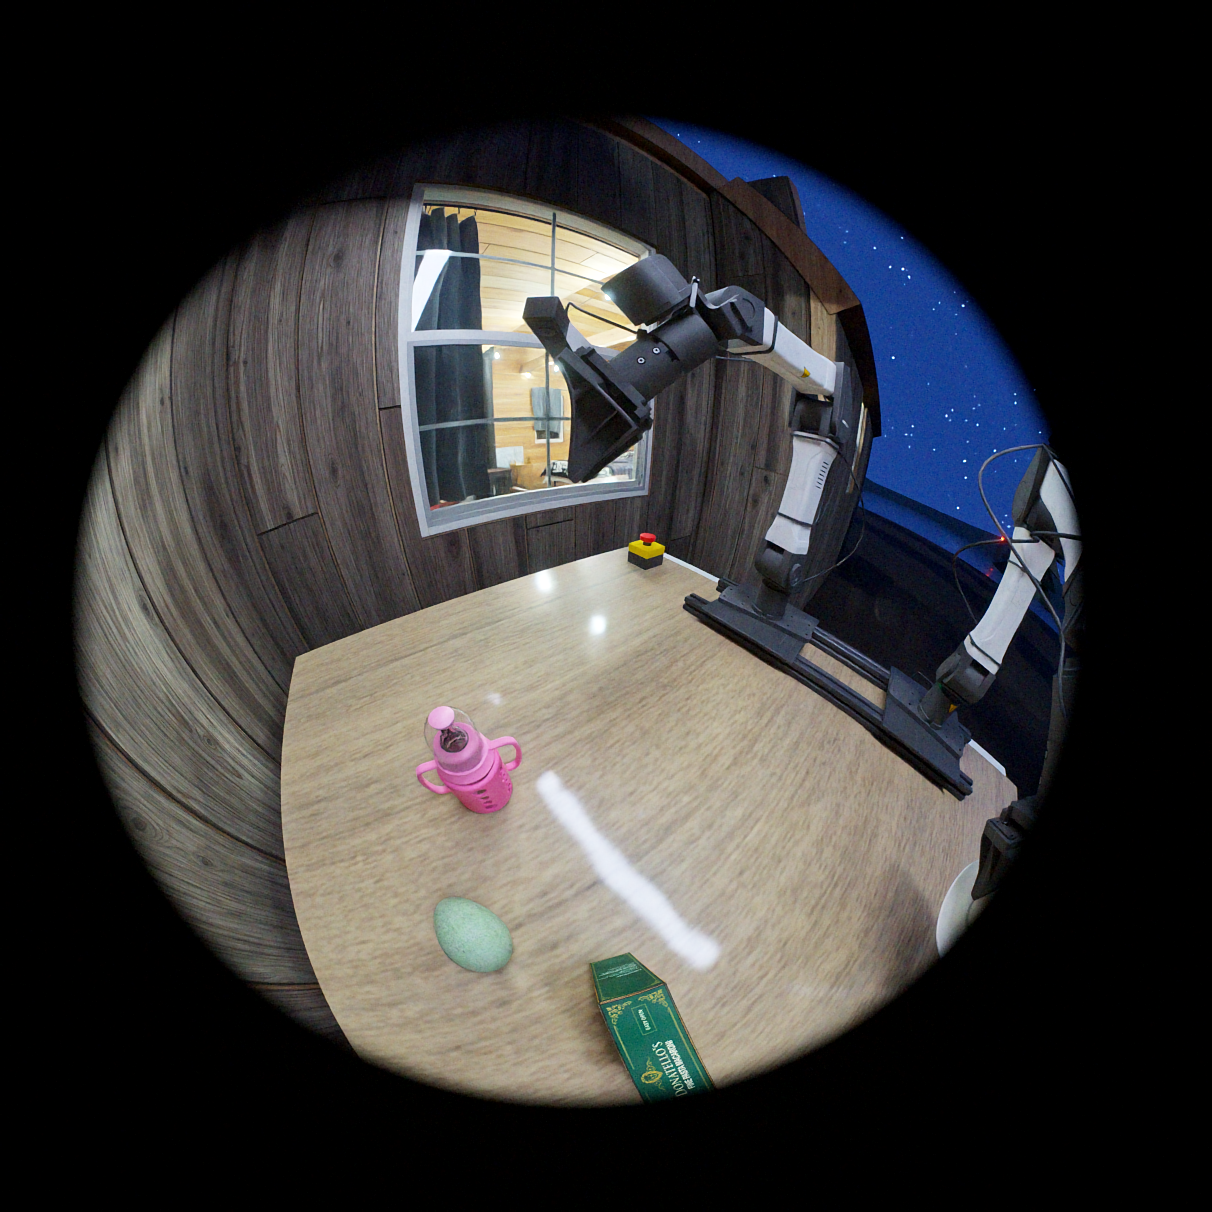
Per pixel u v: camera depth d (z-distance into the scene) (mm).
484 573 894
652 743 335
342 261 196
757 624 480
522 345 600
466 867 203
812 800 238
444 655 464
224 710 215
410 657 455
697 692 402
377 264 255
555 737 345
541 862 216
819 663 435
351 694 374
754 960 105
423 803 256
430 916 152
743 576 1348
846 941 80
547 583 670
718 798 266
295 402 352
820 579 2059
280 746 328
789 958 93
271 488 408
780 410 872
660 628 532
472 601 605
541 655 471
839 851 173
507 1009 83
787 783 265
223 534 290
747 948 118
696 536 1524
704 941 136
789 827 218
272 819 206
